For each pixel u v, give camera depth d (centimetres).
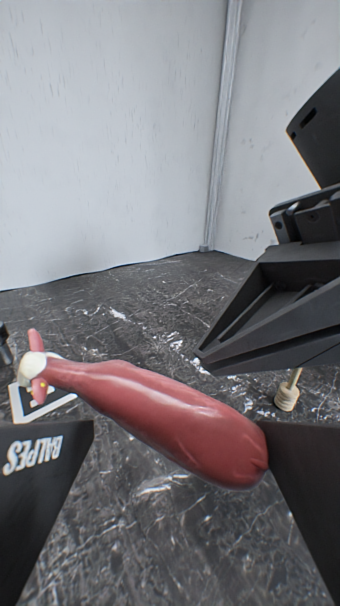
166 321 39.1
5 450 5.3
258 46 58.4
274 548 14.3
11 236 45.5
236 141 70.4
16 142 41.3
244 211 74.7
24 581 5.9
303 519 6.9
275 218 13.7
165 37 51.5
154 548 14.1
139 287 52.6
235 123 68.8
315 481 6.3
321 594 12.6
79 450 9.4
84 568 13.2
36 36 37.7
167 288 52.6
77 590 12.5
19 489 5.7
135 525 15.1
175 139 63.6
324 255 10.3
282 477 8.3
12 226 44.9
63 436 8.0
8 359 28.1
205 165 73.9
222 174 77.2
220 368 12.1
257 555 14.0
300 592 12.7
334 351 10.4
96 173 52.9
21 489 5.8
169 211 72.3
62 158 46.9
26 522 6.0
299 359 11.0
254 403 24.3
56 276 55.2
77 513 15.5
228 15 57.6
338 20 46.0
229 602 12.3
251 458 8.1
